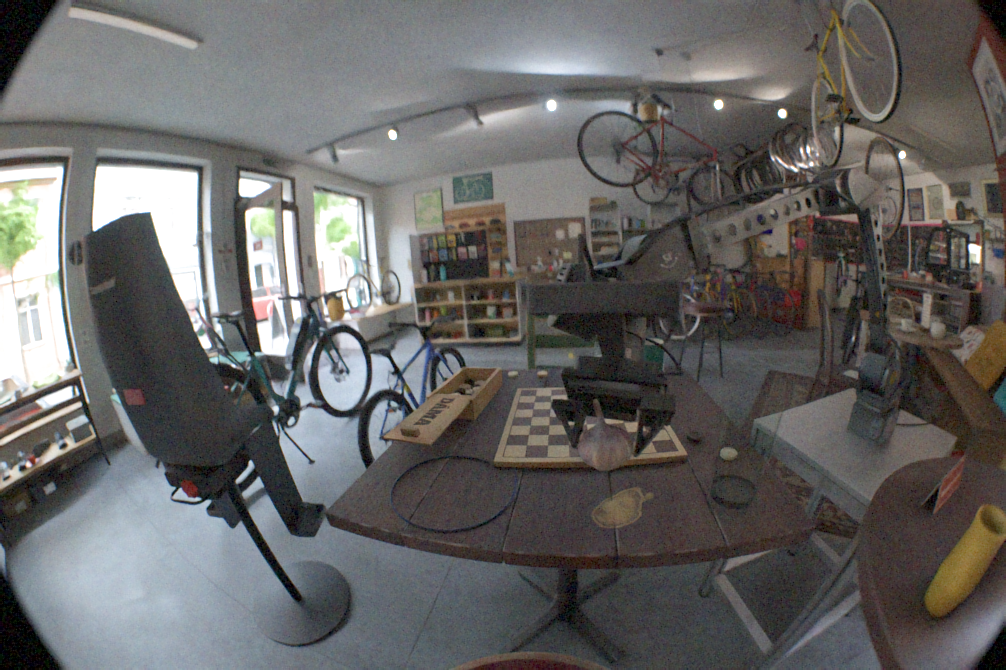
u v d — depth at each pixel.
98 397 1.242
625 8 1.514
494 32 1.859
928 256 1.780
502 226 5.760
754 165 4.348
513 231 5.860
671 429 0.511
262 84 1.768
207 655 0.364
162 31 0.582
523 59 2.278
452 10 1.538
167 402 0.398
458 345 4.241
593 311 0.246
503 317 4.080
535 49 2.125
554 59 2.289
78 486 0.685
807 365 2.478
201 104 1.592
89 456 1.023
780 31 1.282
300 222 4.036
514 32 1.873
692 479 0.390
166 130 1.628
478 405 0.658
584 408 0.335
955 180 1.655
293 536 1.041
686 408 0.602
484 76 2.541
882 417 0.380
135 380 0.360
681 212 5.239
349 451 1.785
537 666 0.317
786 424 0.562
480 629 0.727
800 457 0.461
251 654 0.454
